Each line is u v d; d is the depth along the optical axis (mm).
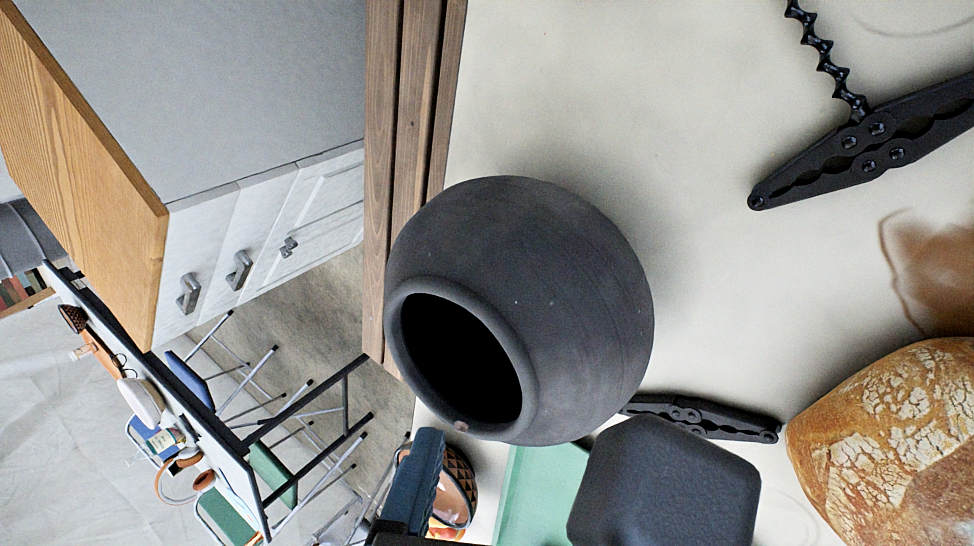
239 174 907
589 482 74
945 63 250
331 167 1071
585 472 78
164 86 894
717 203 348
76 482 2988
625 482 64
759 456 423
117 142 813
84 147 858
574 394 303
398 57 836
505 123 423
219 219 946
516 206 307
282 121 1003
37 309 3888
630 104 353
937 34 247
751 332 376
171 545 2830
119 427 3293
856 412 301
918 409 273
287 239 1285
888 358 302
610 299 294
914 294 303
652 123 350
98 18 876
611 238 311
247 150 935
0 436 3050
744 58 300
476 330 474
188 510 2982
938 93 246
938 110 259
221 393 3602
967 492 253
